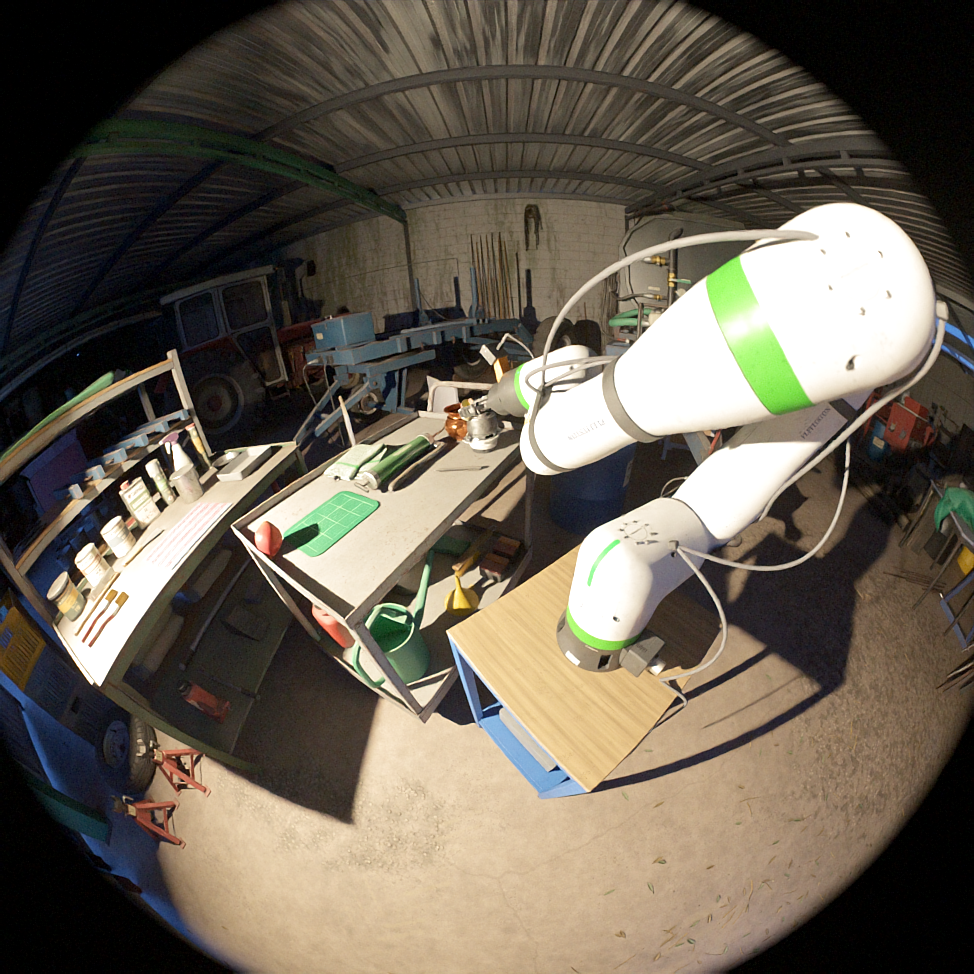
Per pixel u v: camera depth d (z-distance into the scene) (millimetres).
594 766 319
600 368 473
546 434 399
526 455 468
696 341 167
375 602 539
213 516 807
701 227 1427
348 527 729
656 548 347
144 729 608
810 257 70
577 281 5145
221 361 2842
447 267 5183
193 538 713
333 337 2253
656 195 2884
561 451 392
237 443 3381
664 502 415
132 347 4857
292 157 1396
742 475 312
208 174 1037
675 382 200
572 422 349
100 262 1084
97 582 507
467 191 3913
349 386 4746
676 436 2296
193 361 2553
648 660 388
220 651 948
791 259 82
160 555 646
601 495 1594
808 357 103
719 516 357
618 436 312
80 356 3062
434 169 2828
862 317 59
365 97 884
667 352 195
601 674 443
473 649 507
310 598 539
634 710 380
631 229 1734
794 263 82
